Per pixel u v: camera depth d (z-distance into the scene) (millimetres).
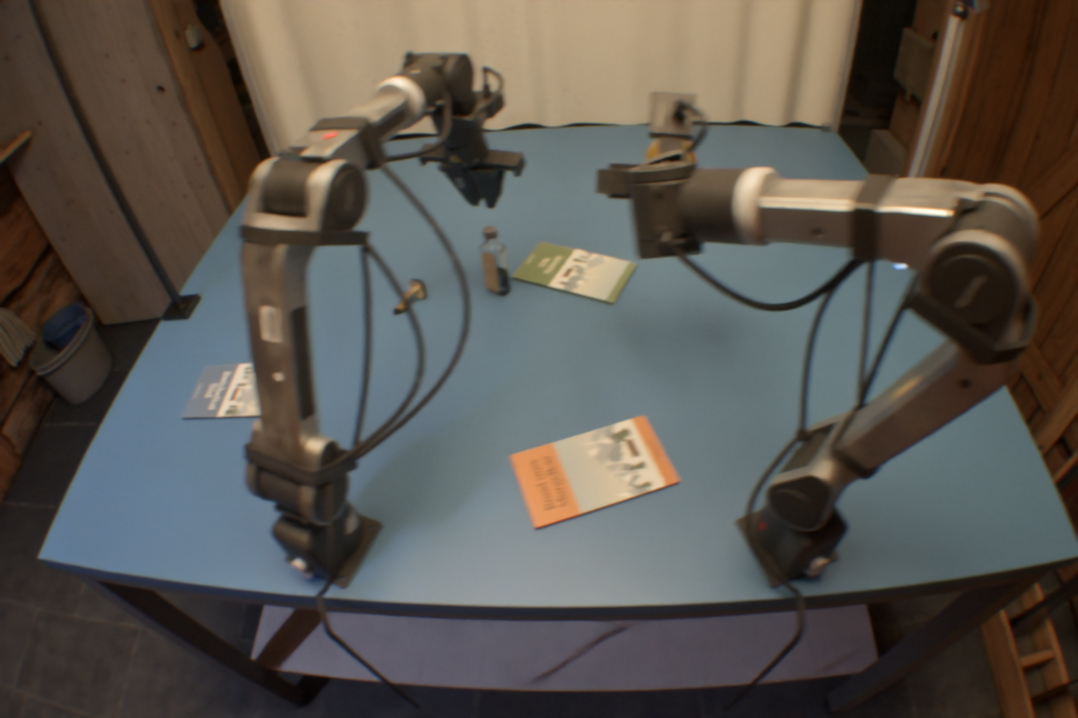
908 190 320
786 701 1255
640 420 743
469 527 668
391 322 914
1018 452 654
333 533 546
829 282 409
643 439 723
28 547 1664
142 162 1846
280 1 1119
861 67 3394
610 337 854
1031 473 630
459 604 607
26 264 1982
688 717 1262
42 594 1540
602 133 1301
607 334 858
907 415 387
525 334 871
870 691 1043
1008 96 1488
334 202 468
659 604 589
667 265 955
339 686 1366
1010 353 292
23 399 1966
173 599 1539
